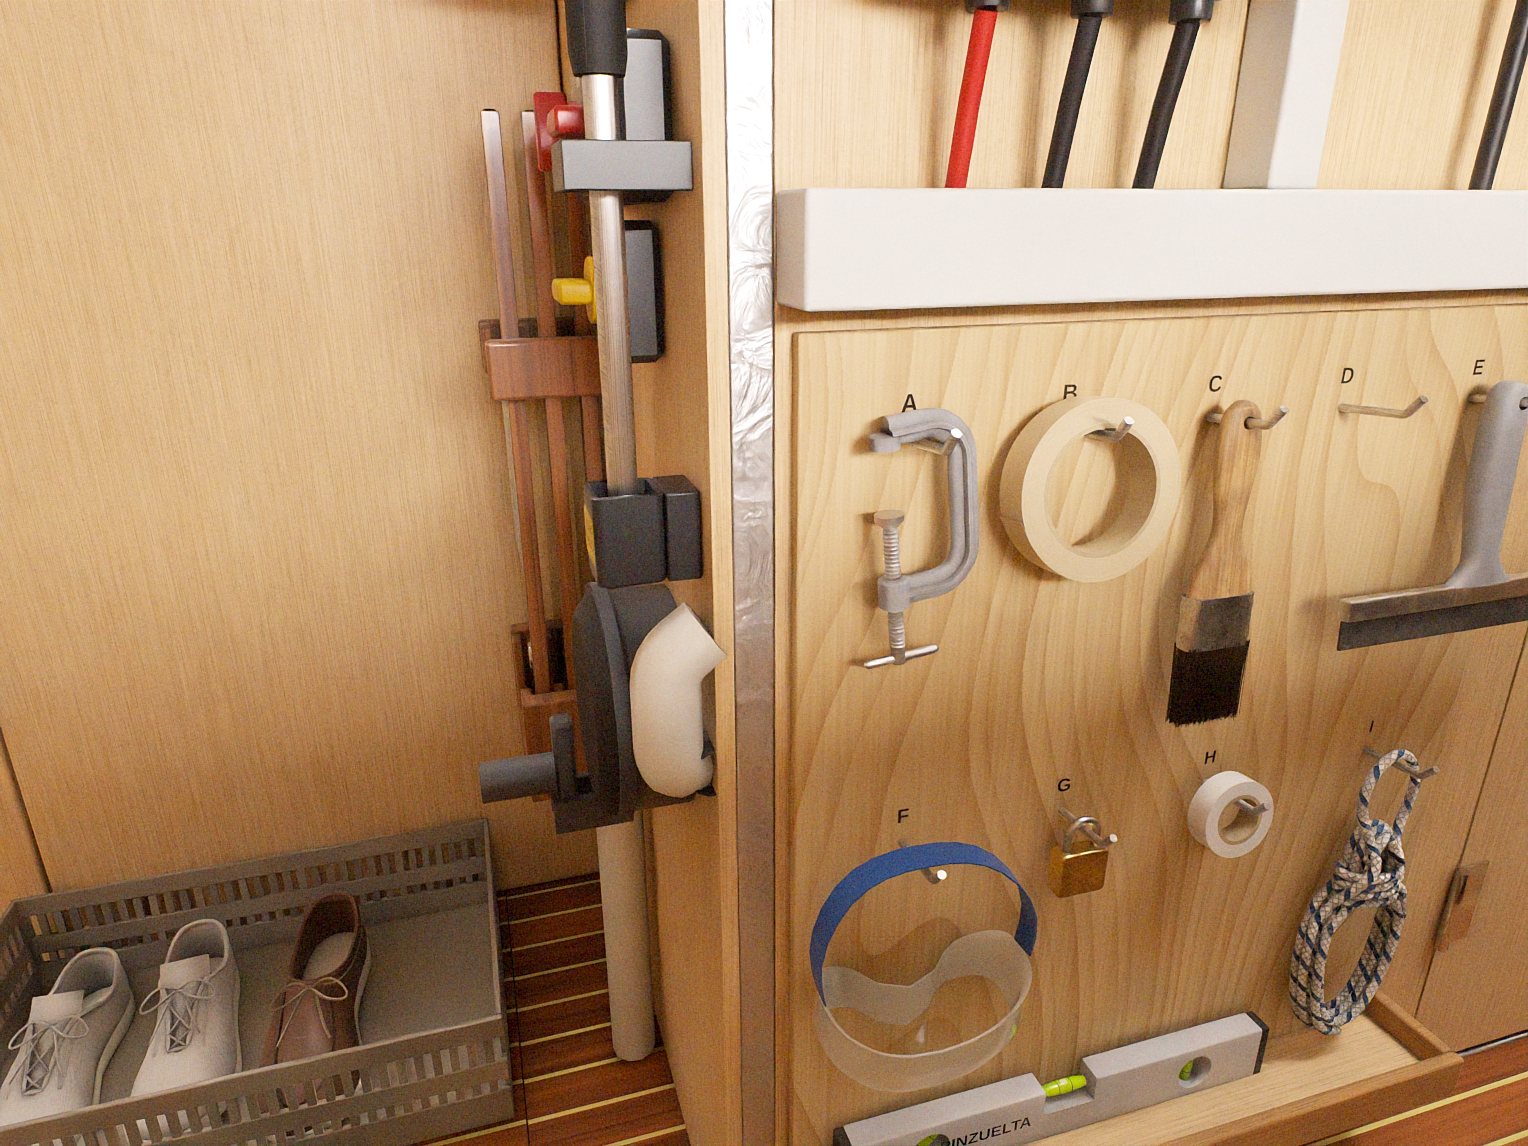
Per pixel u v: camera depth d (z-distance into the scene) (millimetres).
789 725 643
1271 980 870
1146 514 601
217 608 1073
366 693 1154
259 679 1112
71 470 987
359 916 1142
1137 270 550
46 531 998
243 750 1133
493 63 978
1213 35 571
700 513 603
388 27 942
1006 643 657
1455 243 610
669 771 620
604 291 551
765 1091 747
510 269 822
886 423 546
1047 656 671
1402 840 859
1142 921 792
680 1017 916
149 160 921
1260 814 733
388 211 994
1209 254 560
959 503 572
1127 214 536
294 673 1121
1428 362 685
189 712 1101
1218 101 586
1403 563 744
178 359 982
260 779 1151
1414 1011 979
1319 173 623
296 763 1157
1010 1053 797
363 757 1179
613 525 583
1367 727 795
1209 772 757
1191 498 663
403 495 1092
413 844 1212
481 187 1012
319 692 1137
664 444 690
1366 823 785
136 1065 1028
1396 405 690
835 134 525
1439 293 684
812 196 482
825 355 551
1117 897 773
